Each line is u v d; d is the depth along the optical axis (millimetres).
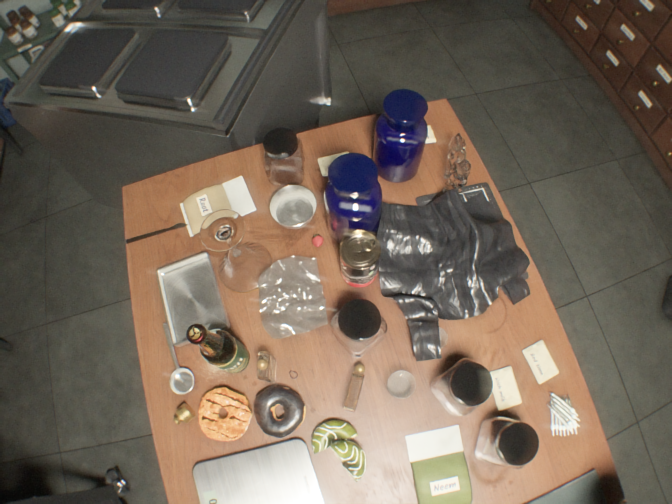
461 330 792
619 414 1475
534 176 1922
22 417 1536
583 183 1902
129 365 1631
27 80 1139
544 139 2009
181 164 1195
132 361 1638
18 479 1427
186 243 884
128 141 1149
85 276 1794
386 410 740
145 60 1088
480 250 788
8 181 2046
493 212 883
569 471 675
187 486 692
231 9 1160
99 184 1540
